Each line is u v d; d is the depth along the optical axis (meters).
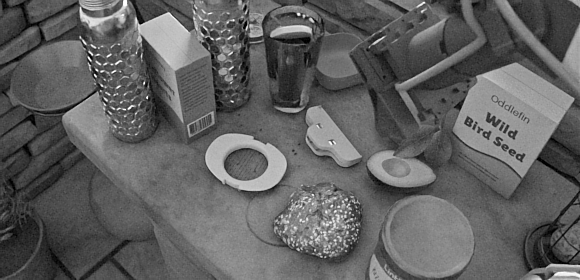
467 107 0.677
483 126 0.676
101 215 1.477
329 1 0.917
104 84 0.656
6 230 1.193
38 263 1.271
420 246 0.531
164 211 0.687
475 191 0.727
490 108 0.650
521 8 0.323
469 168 0.740
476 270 0.650
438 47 0.428
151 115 0.737
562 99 0.611
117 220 1.458
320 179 0.729
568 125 0.733
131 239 1.506
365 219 0.692
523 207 0.713
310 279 0.635
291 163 0.744
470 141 0.709
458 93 0.497
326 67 0.861
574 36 0.301
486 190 0.729
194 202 0.696
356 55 0.477
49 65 1.081
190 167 0.731
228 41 0.685
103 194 1.502
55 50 1.082
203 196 0.703
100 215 1.478
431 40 0.437
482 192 0.726
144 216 1.466
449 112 0.820
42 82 1.065
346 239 0.635
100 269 1.449
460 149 0.732
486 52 0.385
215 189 0.711
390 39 0.474
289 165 0.741
